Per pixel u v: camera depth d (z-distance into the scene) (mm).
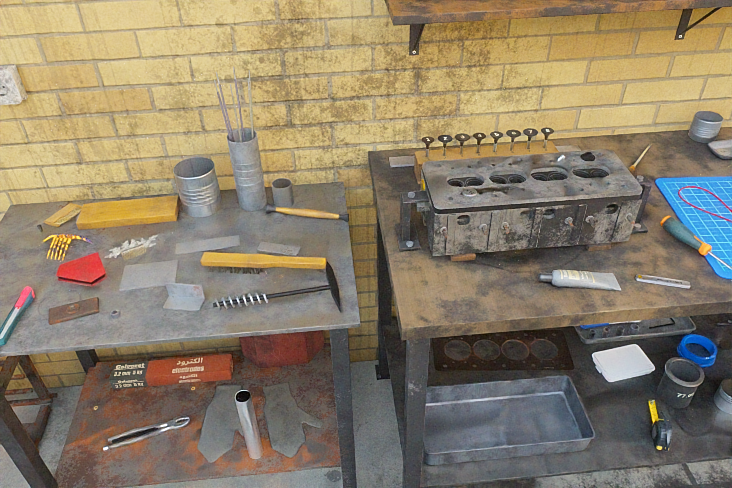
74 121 1551
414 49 1500
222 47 1468
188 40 1451
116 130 1577
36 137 1569
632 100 1656
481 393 1755
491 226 1248
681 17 1520
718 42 1574
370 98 1584
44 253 1475
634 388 1789
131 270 1412
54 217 1578
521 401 1759
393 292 1249
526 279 1247
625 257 1292
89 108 1533
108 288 1374
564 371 1842
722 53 1594
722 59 1605
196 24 1429
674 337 1935
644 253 1300
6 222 1575
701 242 1282
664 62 1595
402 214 1300
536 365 1860
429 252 1320
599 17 1505
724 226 1359
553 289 1223
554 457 1624
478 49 1528
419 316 1175
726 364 1848
